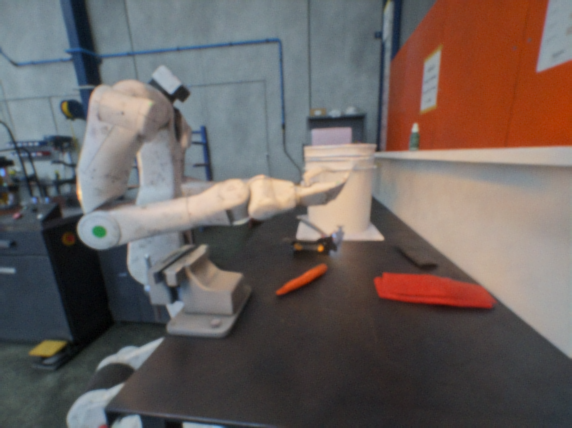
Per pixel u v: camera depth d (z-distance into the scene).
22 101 4.610
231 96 4.128
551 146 0.685
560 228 0.401
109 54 4.159
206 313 0.498
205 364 0.397
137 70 4.217
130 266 0.734
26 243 1.427
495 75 0.905
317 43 3.787
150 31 4.042
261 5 3.758
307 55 3.843
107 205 0.585
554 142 0.676
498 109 0.890
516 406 0.316
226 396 0.343
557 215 0.406
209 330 0.454
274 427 0.302
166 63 4.131
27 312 1.556
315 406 0.325
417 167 1.000
